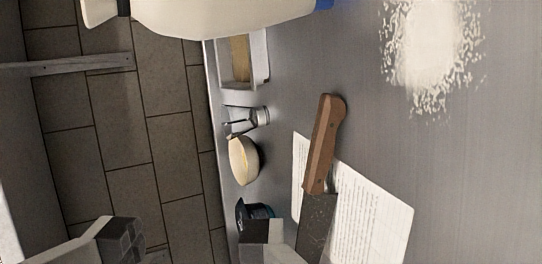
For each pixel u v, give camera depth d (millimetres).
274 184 613
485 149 233
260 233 104
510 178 218
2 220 353
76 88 600
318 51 407
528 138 202
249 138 632
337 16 362
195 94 707
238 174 684
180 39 674
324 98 360
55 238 531
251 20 306
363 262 398
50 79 576
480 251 248
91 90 613
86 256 98
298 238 410
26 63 424
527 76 196
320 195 405
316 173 380
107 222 110
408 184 310
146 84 658
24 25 540
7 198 358
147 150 680
